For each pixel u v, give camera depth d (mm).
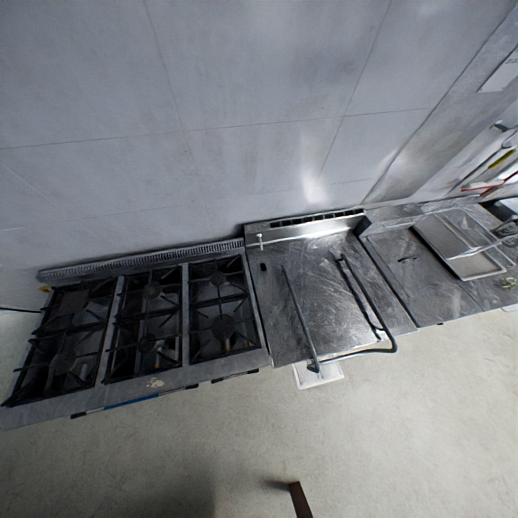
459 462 1169
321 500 1085
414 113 643
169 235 962
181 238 1007
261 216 982
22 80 392
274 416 1294
